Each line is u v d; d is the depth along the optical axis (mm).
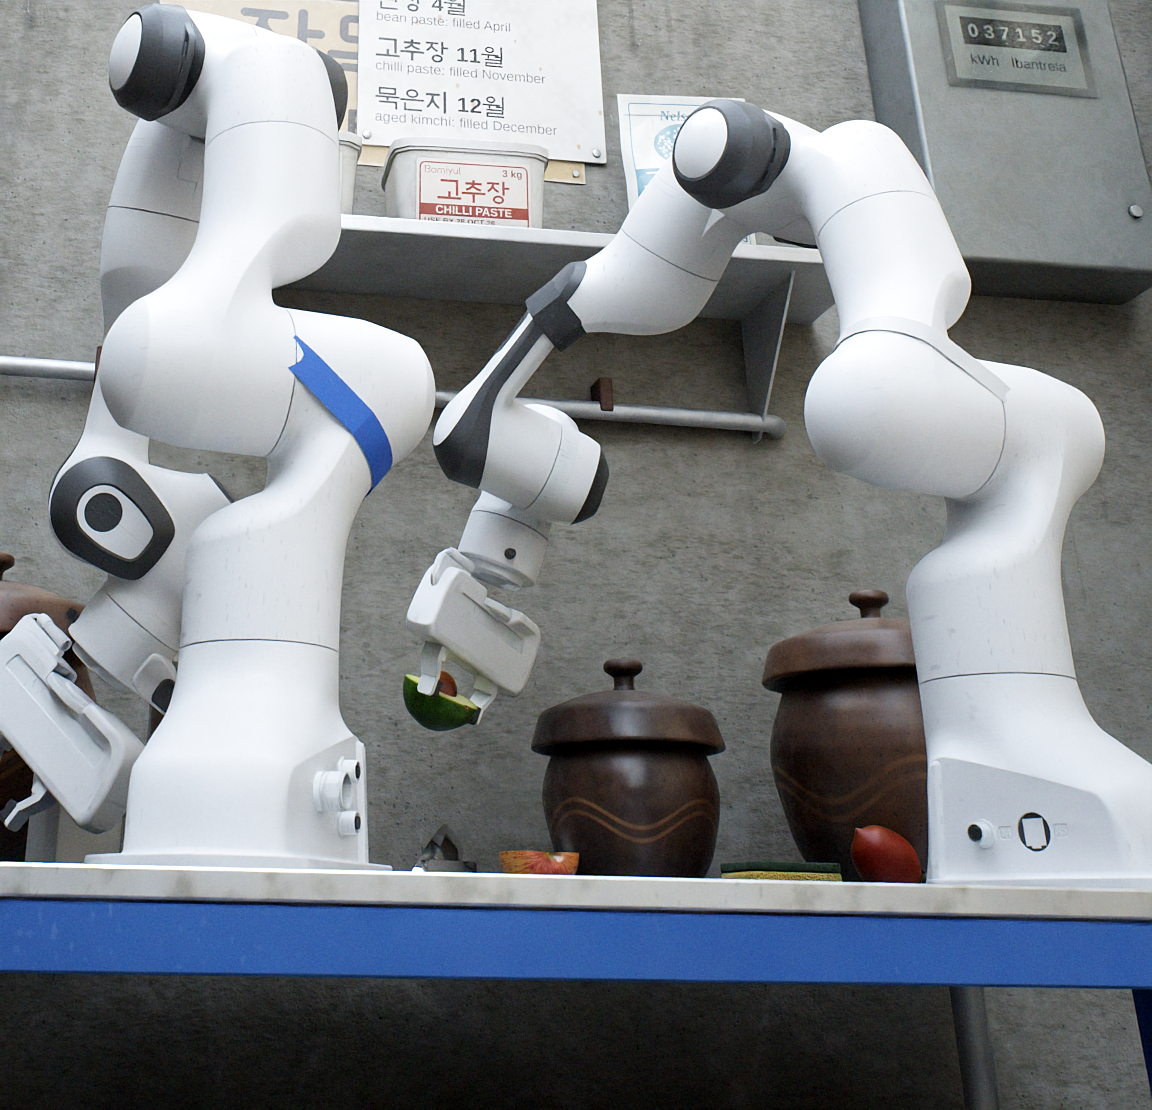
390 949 874
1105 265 2208
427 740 1910
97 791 1329
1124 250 2224
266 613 1080
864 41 2470
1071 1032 1867
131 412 1142
